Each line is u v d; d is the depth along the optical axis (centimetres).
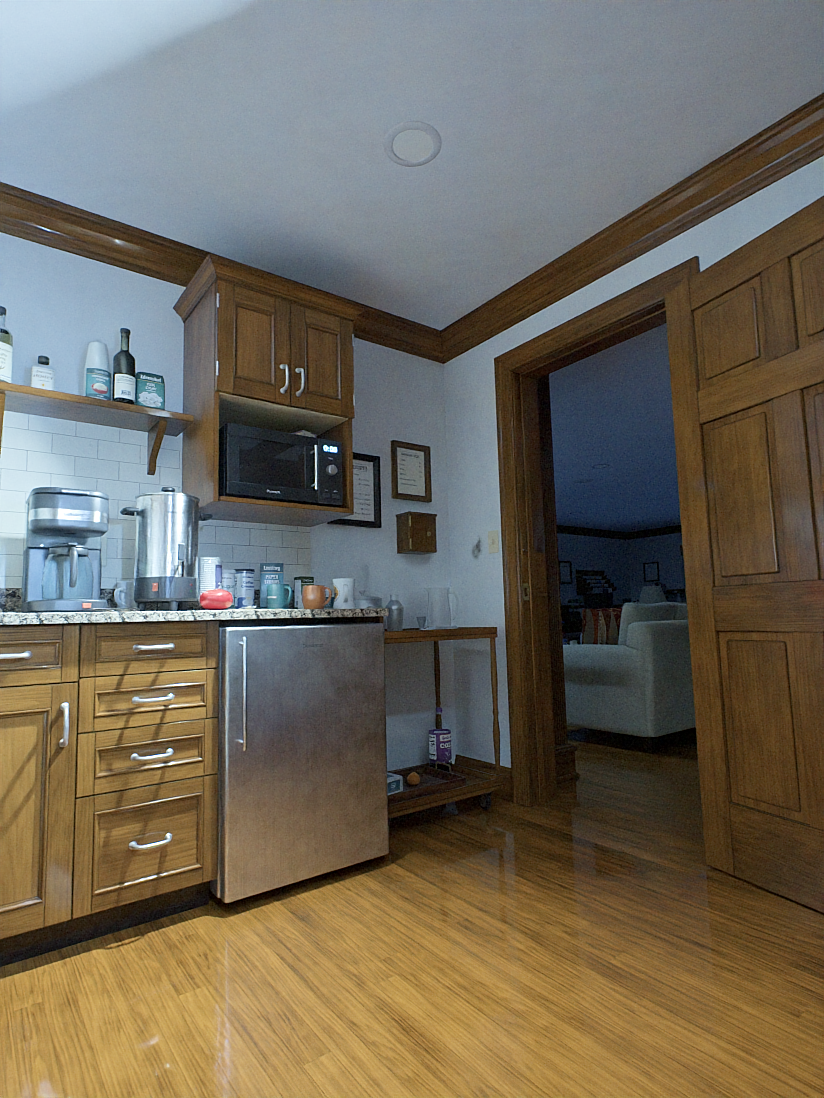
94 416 220.5
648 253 239.6
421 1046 123.5
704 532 209.3
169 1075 117.3
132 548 232.9
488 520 306.6
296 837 194.1
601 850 223.0
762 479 190.8
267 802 189.6
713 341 208.0
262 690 192.2
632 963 150.7
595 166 210.8
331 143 197.6
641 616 403.8
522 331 292.9
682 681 393.0
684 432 217.7
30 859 156.3
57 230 226.0
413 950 159.2
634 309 242.1
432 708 312.4
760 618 190.1
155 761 176.4
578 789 301.1
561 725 325.9
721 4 155.6
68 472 222.3
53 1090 114.3
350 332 253.7
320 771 201.4
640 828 244.6
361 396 305.0
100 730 168.1
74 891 160.7
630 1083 112.3
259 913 181.6
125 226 234.3
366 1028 129.3
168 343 249.7
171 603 196.6
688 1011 132.1
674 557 1108.4
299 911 182.2
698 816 257.0
